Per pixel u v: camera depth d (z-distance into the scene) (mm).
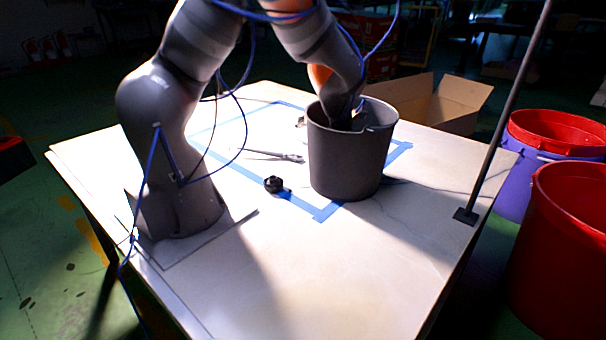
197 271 777
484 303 1522
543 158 1682
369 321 663
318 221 929
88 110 3696
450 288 1326
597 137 1804
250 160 1234
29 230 1976
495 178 1116
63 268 1720
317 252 827
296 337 635
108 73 5053
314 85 887
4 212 2127
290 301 705
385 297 712
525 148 1747
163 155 738
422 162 1212
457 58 5752
